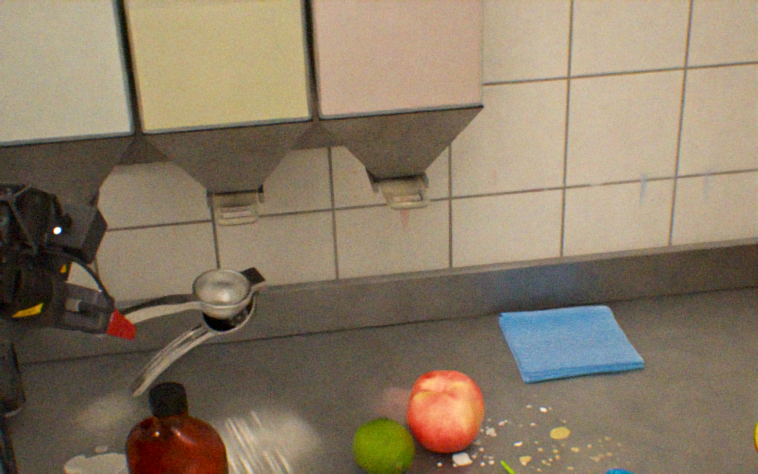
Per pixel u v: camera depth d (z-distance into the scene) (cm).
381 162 117.8
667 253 148.3
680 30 136.5
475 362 138.2
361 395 132.5
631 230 148.0
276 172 137.0
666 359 137.2
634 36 136.0
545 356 137.6
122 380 137.3
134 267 139.8
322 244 142.2
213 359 141.0
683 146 143.6
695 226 149.2
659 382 132.8
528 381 133.7
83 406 132.5
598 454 120.7
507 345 141.5
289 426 127.4
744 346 139.3
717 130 143.3
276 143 113.4
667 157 144.0
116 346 142.3
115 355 142.7
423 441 119.3
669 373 134.4
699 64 138.9
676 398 129.7
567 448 121.9
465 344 142.0
